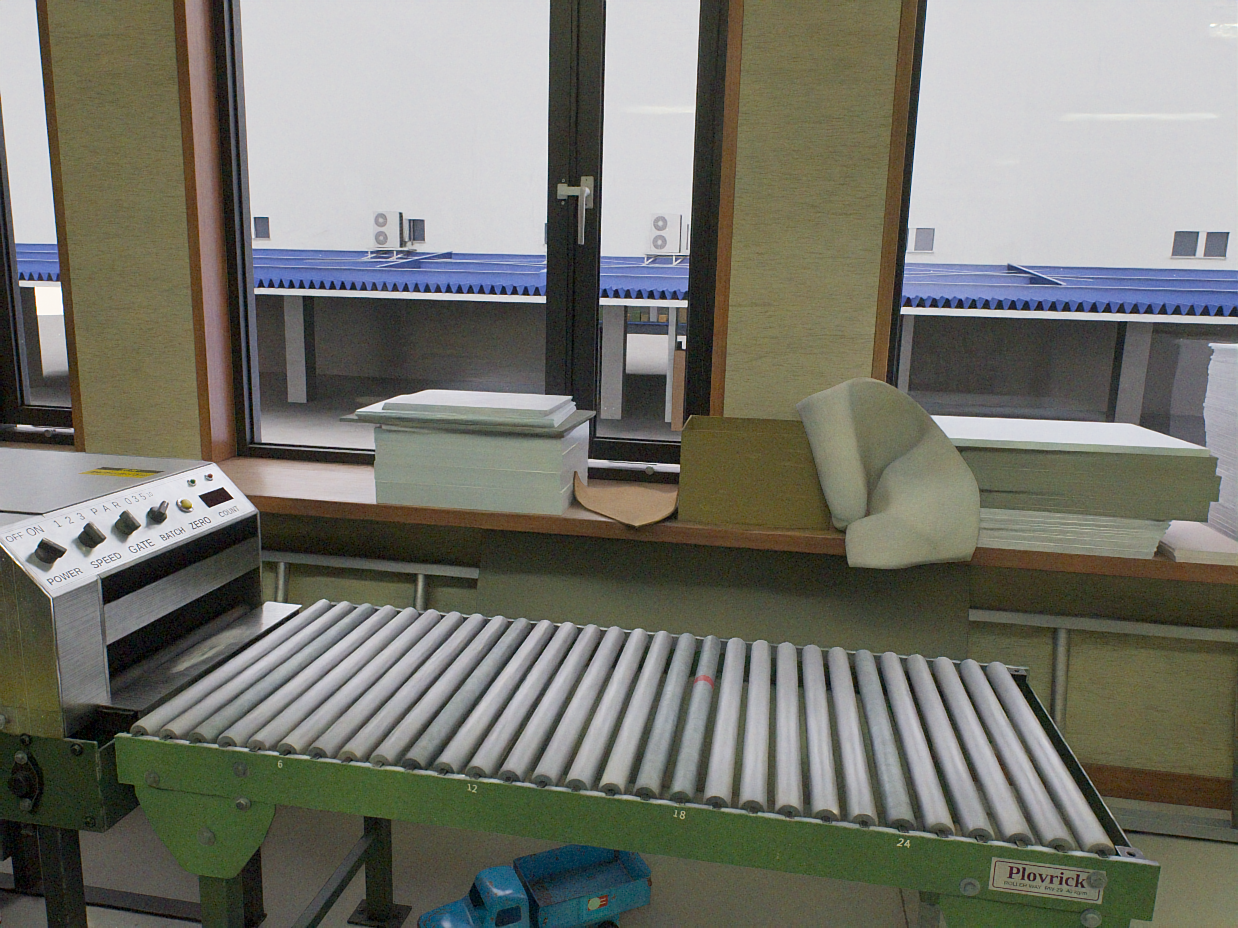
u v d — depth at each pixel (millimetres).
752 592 1914
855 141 1785
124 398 2176
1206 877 1665
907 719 1073
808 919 1523
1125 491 1570
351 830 1734
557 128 1977
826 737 1026
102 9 2006
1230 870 1687
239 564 1317
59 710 996
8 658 995
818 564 1897
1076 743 1927
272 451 2244
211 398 2147
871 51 1750
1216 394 1762
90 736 1080
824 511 1705
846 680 1177
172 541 1173
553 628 1353
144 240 2091
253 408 2264
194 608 1347
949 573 1853
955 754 993
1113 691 1894
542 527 1762
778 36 1774
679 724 1915
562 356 2069
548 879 1498
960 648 1837
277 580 2125
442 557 2107
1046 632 1896
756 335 1888
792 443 1691
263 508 1862
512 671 1175
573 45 1941
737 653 1254
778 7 1765
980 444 1580
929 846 857
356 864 1373
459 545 2094
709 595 1928
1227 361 1728
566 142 1979
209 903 1027
